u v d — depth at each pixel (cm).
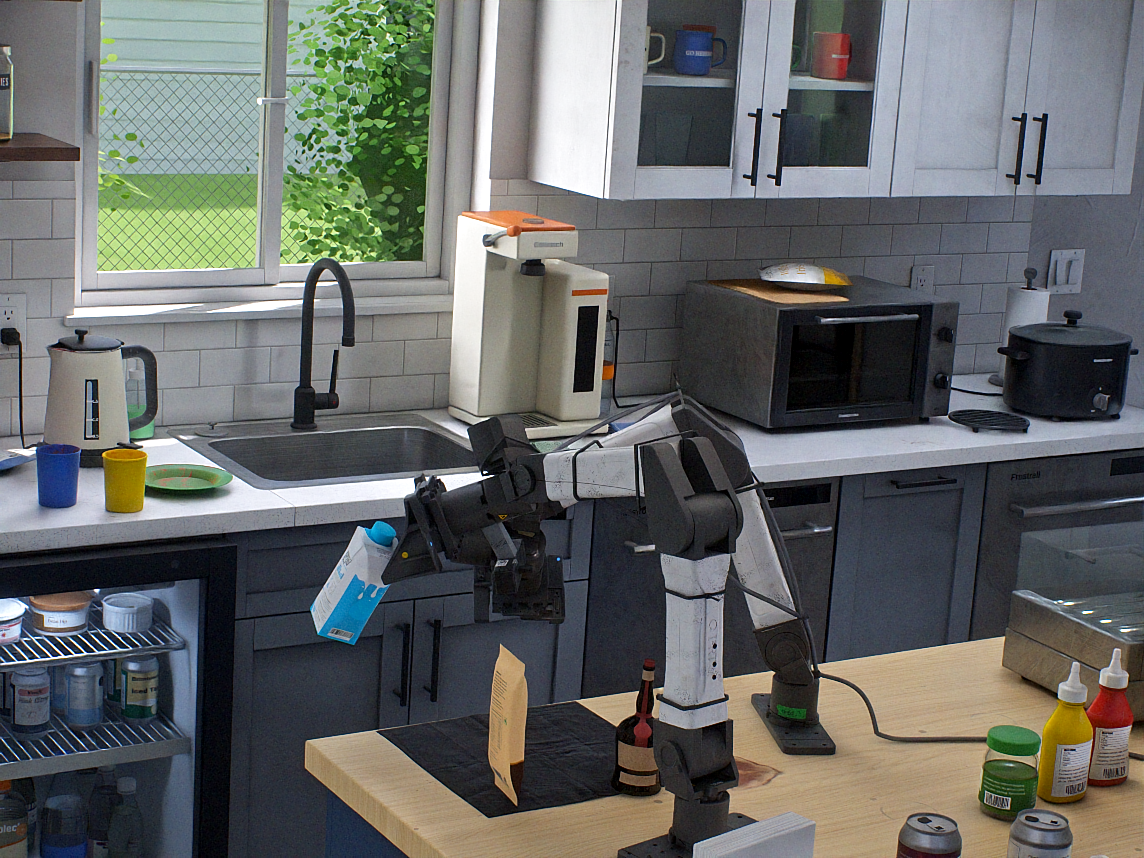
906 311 467.0
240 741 386.5
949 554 467.8
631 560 422.7
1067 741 264.3
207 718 374.1
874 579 458.1
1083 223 549.5
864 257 513.8
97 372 393.7
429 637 402.4
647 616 427.8
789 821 223.2
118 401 397.7
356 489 392.1
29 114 403.4
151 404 406.3
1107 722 270.9
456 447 432.2
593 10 434.8
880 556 457.5
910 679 308.7
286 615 385.7
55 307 413.4
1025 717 296.2
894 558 459.7
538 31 453.7
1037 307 521.8
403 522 394.0
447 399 463.0
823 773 271.3
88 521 360.7
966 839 253.8
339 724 397.4
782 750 277.5
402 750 269.6
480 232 437.3
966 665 316.5
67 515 363.4
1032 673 307.2
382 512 387.7
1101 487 486.5
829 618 453.0
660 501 238.4
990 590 475.5
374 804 254.9
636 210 477.3
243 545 378.1
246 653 383.2
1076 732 264.7
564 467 252.3
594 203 471.2
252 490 386.8
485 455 262.9
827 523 446.8
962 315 534.0
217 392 434.8
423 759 267.1
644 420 278.4
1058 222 544.9
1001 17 478.4
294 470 431.8
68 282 413.7
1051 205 542.4
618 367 484.1
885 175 470.2
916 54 467.3
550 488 253.7
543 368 447.3
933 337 472.9
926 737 284.3
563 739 276.8
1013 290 523.1
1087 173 501.2
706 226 488.0
